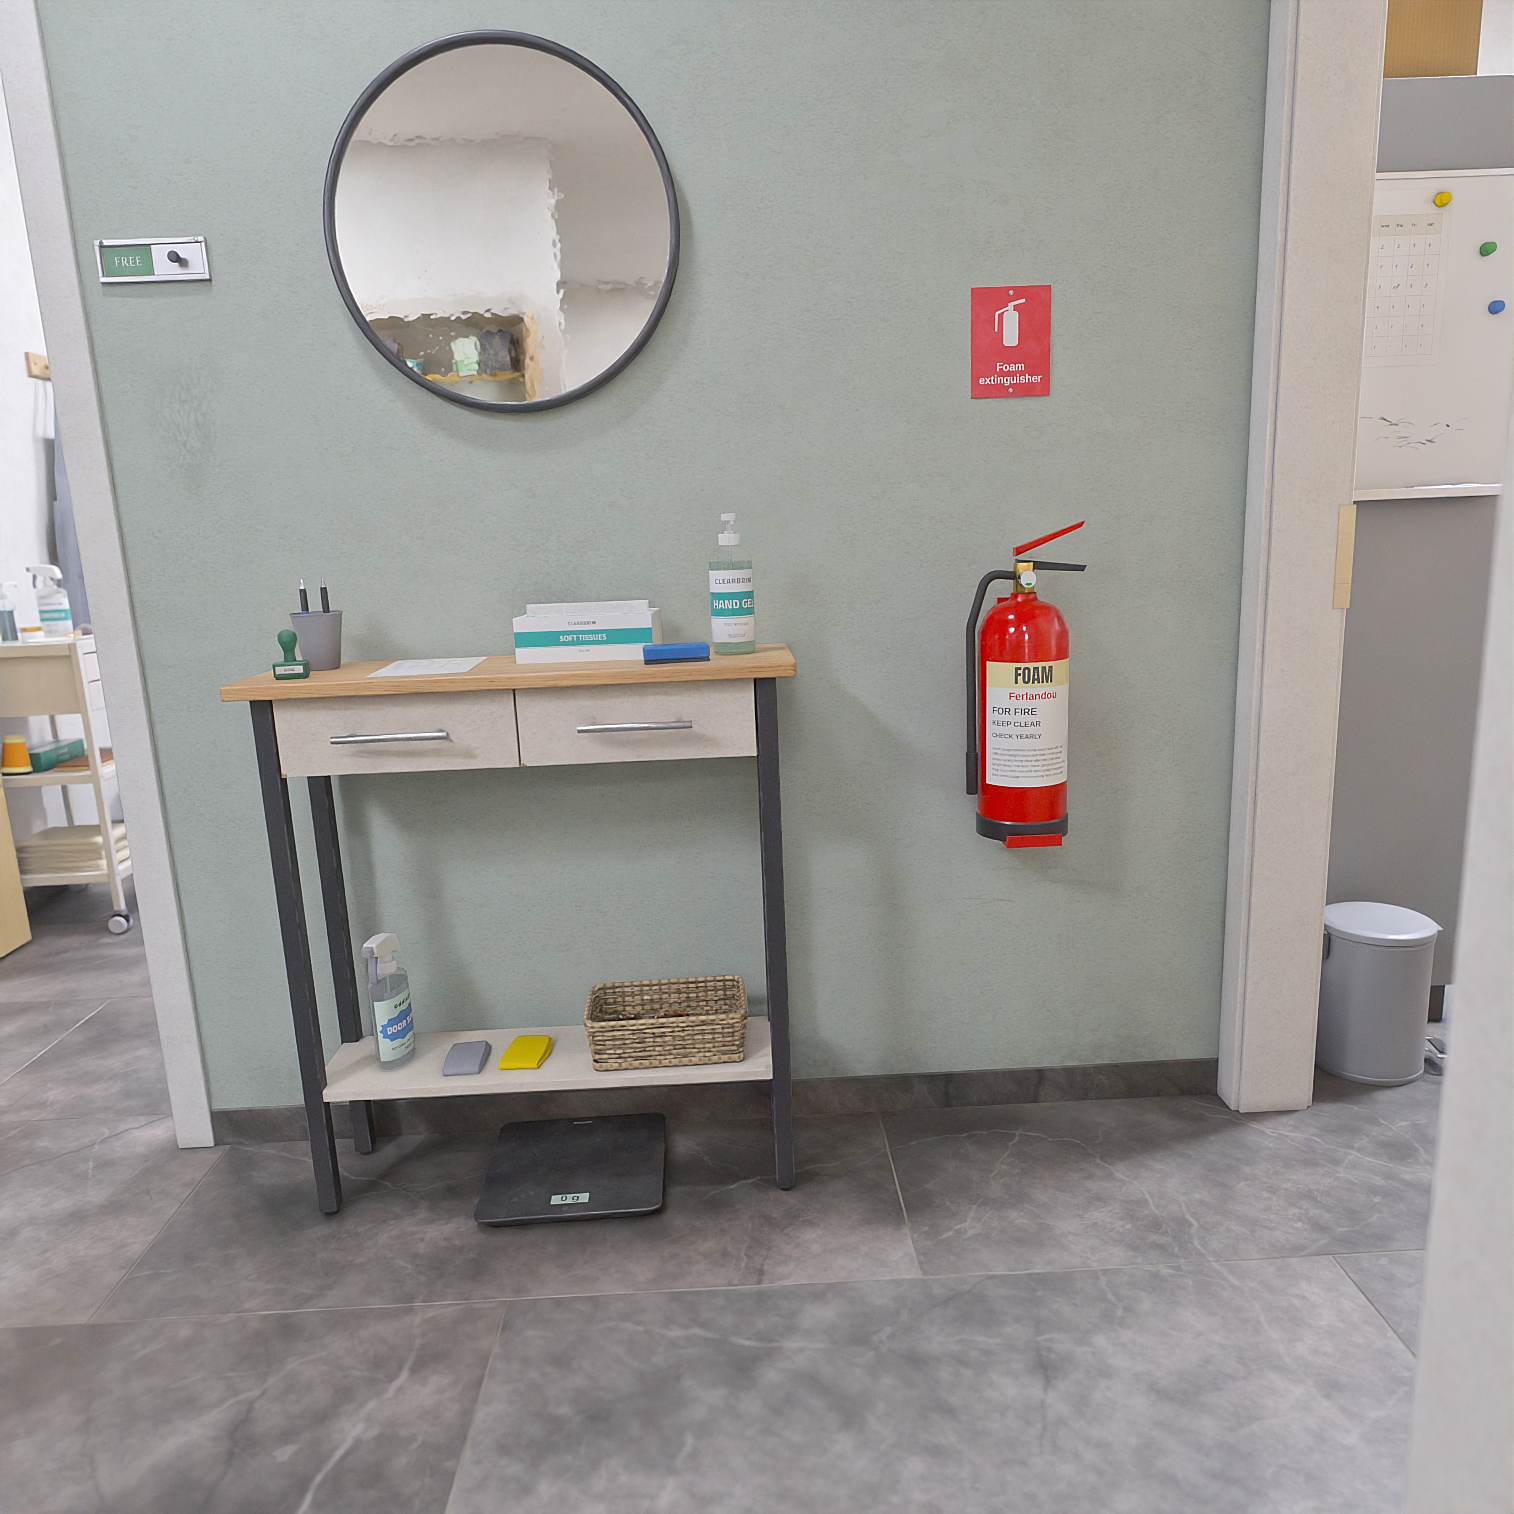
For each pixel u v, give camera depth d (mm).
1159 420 1846
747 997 2038
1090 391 1833
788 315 1795
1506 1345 729
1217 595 1909
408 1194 1881
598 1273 1661
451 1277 1666
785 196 1758
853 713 1934
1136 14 1718
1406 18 1984
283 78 1704
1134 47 1728
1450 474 2101
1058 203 1772
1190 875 2013
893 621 1903
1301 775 1897
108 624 1853
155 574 1852
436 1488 1297
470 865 1972
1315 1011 1997
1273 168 1727
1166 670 1933
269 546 1848
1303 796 1904
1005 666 1766
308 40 1694
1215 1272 1607
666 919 2003
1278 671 1858
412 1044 1886
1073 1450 1313
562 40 1703
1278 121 1705
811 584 1886
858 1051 2067
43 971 2957
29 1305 1643
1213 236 1788
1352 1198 1764
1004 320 1803
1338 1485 1251
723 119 1733
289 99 1710
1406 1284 1566
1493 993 726
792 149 1744
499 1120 2065
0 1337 1578
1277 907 1945
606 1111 2067
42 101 1689
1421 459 2094
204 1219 1835
